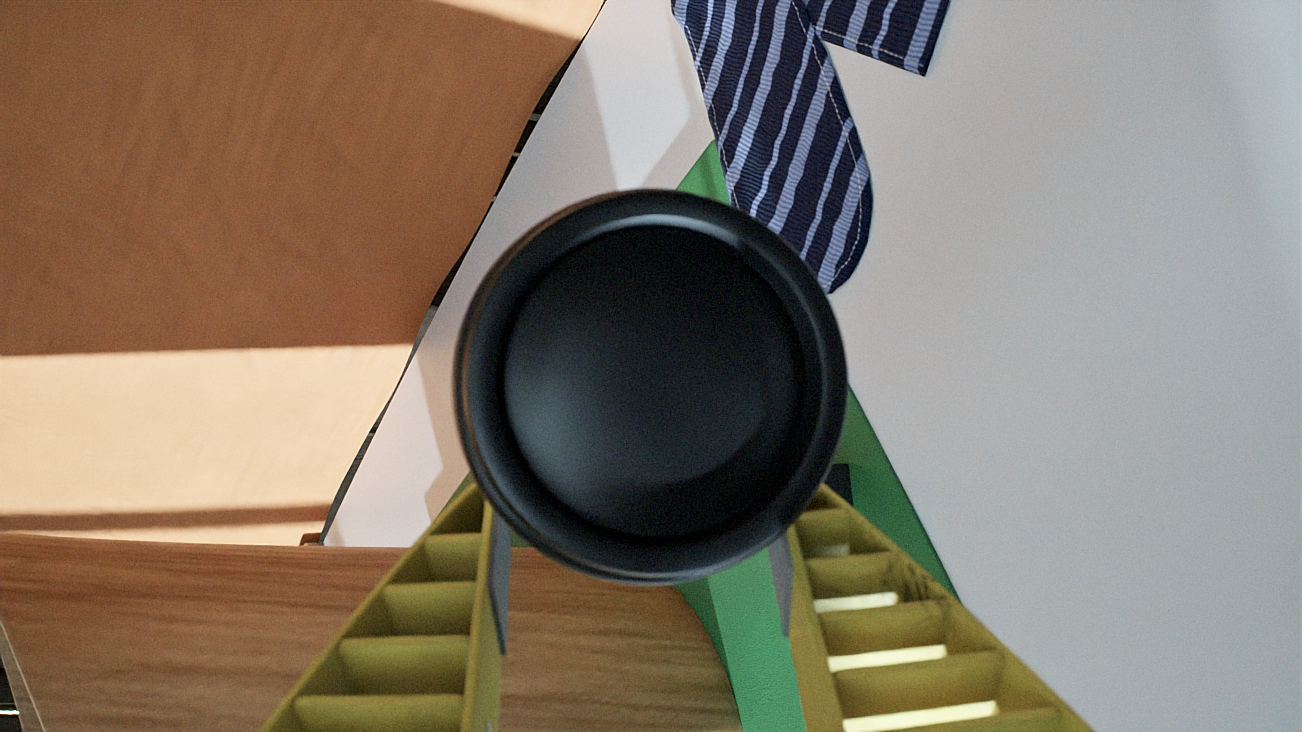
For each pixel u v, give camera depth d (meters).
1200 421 0.311
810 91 0.444
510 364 0.165
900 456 0.409
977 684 0.158
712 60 0.493
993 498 0.375
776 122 0.460
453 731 0.156
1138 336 0.330
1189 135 0.313
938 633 0.170
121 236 0.555
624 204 0.165
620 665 0.449
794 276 0.168
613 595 0.484
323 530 1.451
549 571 0.485
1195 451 0.313
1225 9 0.298
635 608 0.482
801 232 0.448
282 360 0.696
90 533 0.755
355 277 0.671
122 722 0.306
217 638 0.353
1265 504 0.292
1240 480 0.299
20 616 0.310
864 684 0.156
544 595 0.463
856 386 0.428
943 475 0.393
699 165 0.501
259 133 0.545
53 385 0.614
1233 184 0.301
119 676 0.317
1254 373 0.296
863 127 0.425
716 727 0.463
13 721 3.282
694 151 0.508
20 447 0.648
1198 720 0.305
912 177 0.405
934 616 0.167
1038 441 0.361
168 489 0.760
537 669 0.424
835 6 0.432
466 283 0.684
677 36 0.519
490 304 0.161
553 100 0.607
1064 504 0.352
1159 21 0.319
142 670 0.324
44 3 0.419
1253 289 0.296
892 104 0.413
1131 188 0.331
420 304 0.720
